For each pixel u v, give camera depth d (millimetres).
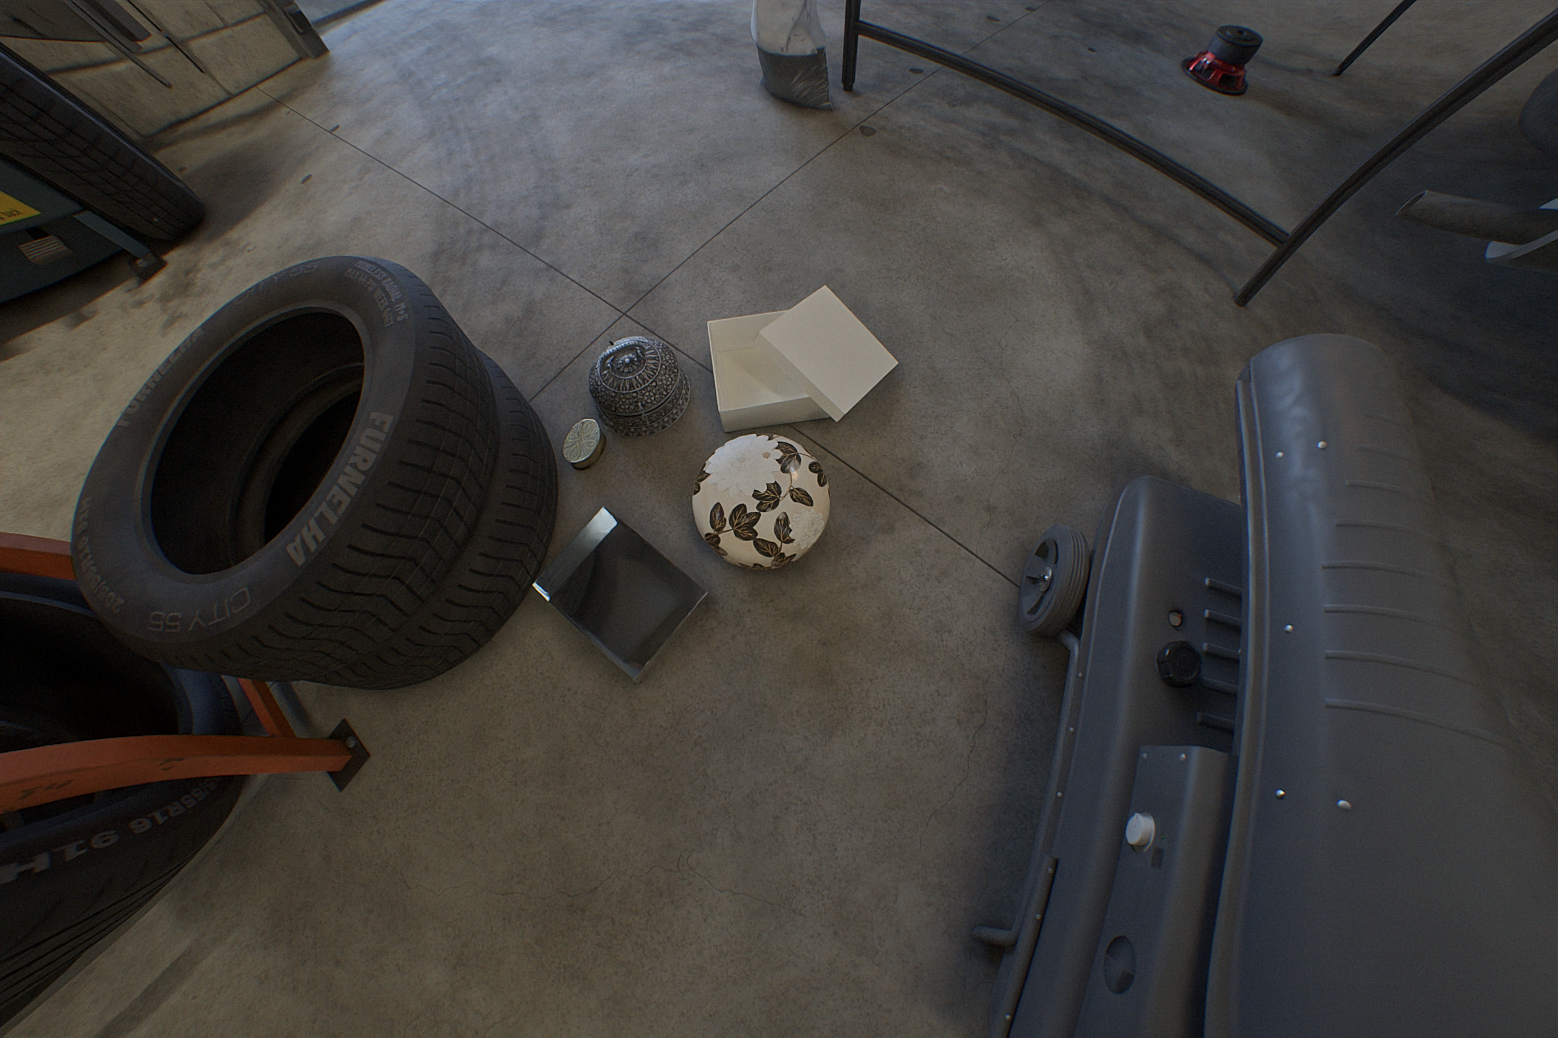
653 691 821
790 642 842
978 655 821
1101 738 558
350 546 507
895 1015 631
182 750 493
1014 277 1108
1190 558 602
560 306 1123
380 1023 627
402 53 1790
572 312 1114
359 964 659
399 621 617
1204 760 424
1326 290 1105
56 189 1177
